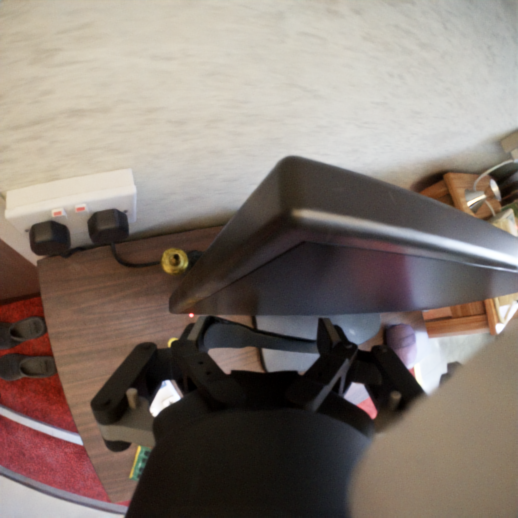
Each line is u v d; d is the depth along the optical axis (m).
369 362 0.137
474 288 0.246
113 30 0.123
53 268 0.385
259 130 0.290
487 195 0.523
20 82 0.123
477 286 0.232
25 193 0.230
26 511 0.259
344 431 0.063
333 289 0.192
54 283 0.381
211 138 0.280
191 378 0.117
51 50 0.114
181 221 0.494
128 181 0.277
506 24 0.138
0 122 0.143
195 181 0.364
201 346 0.163
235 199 0.469
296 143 0.338
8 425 0.622
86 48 0.127
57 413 0.718
